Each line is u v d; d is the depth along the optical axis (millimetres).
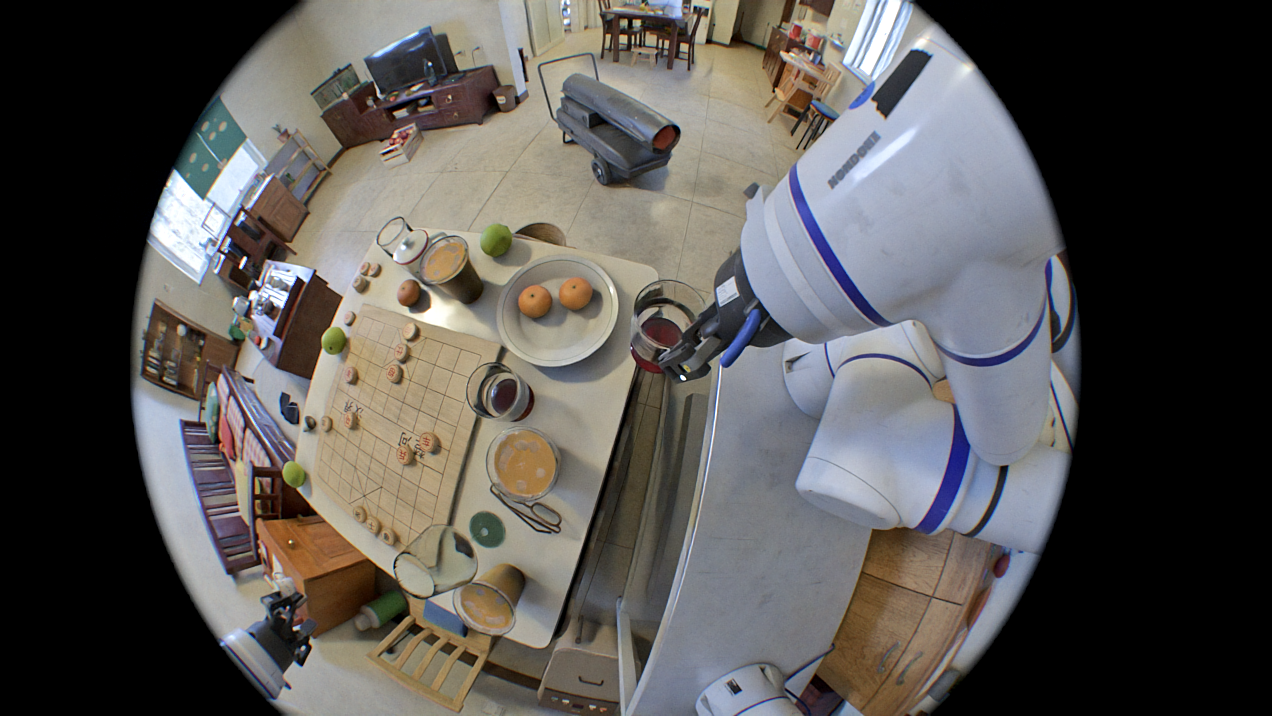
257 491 573
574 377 507
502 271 565
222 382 783
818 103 1292
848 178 67
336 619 545
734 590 385
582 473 465
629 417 526
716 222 1460
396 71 1217
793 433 456
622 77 2032
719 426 464
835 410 275
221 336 1087
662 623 405
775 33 1586
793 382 454
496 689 688
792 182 98
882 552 490
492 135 1748
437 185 1608
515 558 425
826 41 1044
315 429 478
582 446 477
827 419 284
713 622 368
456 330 533
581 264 528
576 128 1397
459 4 764
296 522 698
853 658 319
